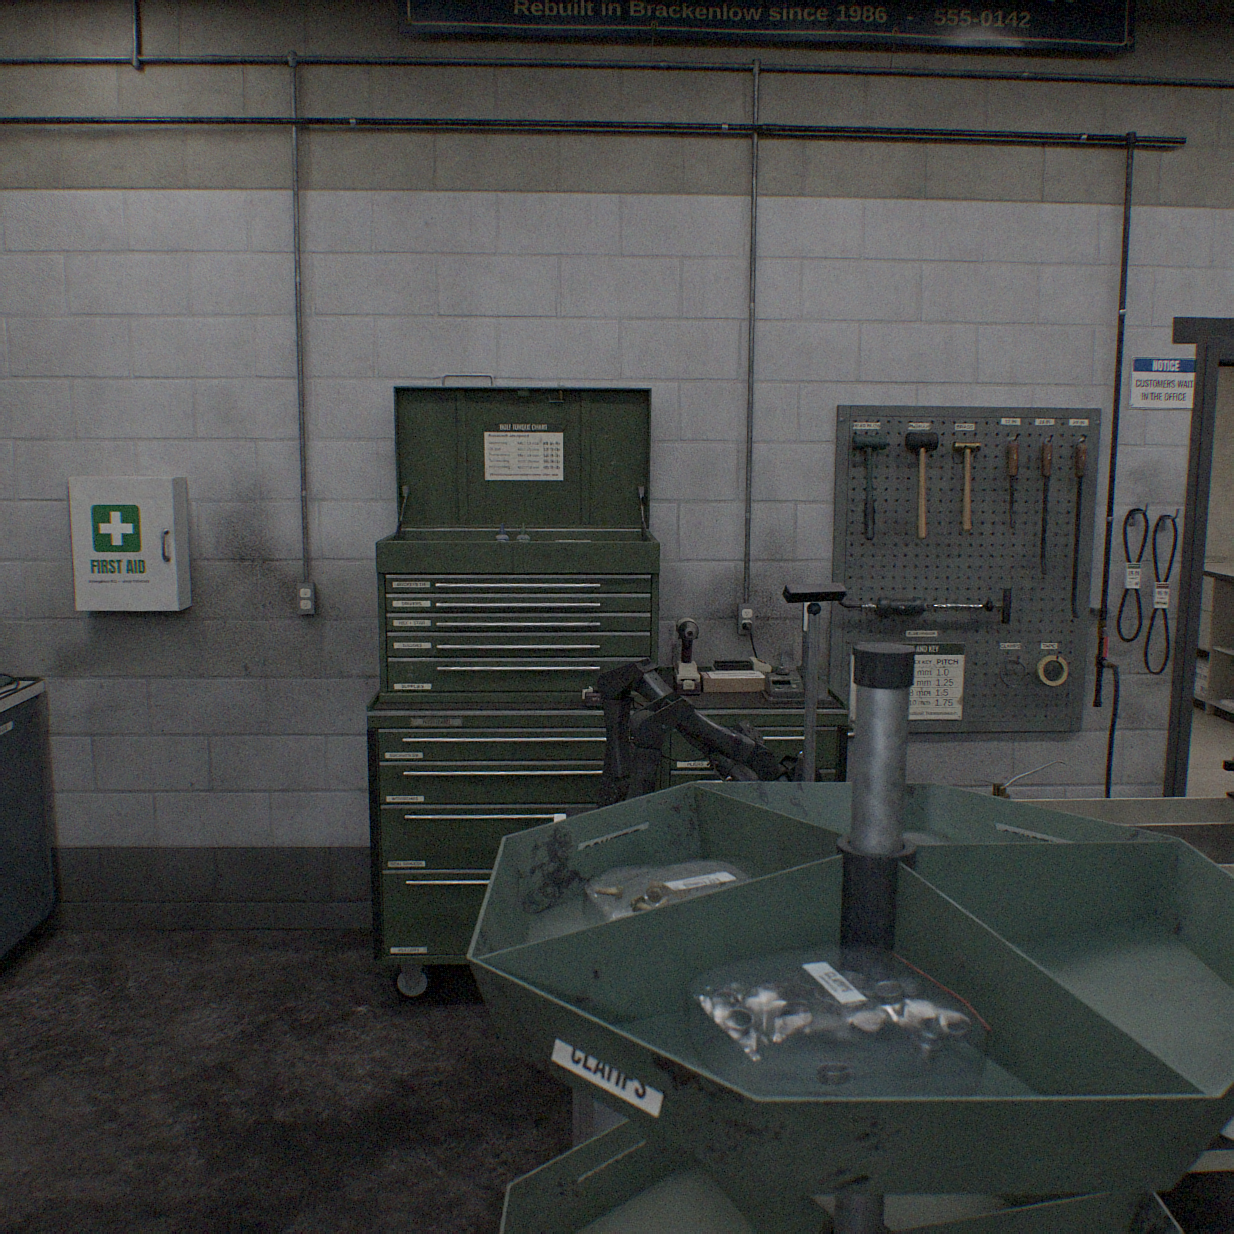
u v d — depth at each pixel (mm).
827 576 4144
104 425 3956
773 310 3999
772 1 3781
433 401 3918
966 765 4269
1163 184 3994
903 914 1050
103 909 4206
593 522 4040
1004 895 1154
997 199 3978
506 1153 2911
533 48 3839
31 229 3852
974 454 4077
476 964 940
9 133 3803
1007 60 3911
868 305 4011
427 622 3570
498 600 3570
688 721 2434
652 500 4080
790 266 3981
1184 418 4116
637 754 2428
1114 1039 823
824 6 3780
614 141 3895
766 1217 1318
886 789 1055
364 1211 2680
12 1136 2941
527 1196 1308
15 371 3917
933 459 4074
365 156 3866
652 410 4031
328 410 3983
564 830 1291
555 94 3864
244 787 4162
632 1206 1389
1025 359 4062
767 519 4104
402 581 3549
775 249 3969
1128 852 1211
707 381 4028
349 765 4166
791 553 4126
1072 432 4081
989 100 3928
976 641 4202
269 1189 2754
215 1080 3228
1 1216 2629
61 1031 3480
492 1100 3149
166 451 3979
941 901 998
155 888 4202
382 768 3529
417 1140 2962
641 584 3582
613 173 3910
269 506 4021
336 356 3958
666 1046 970
